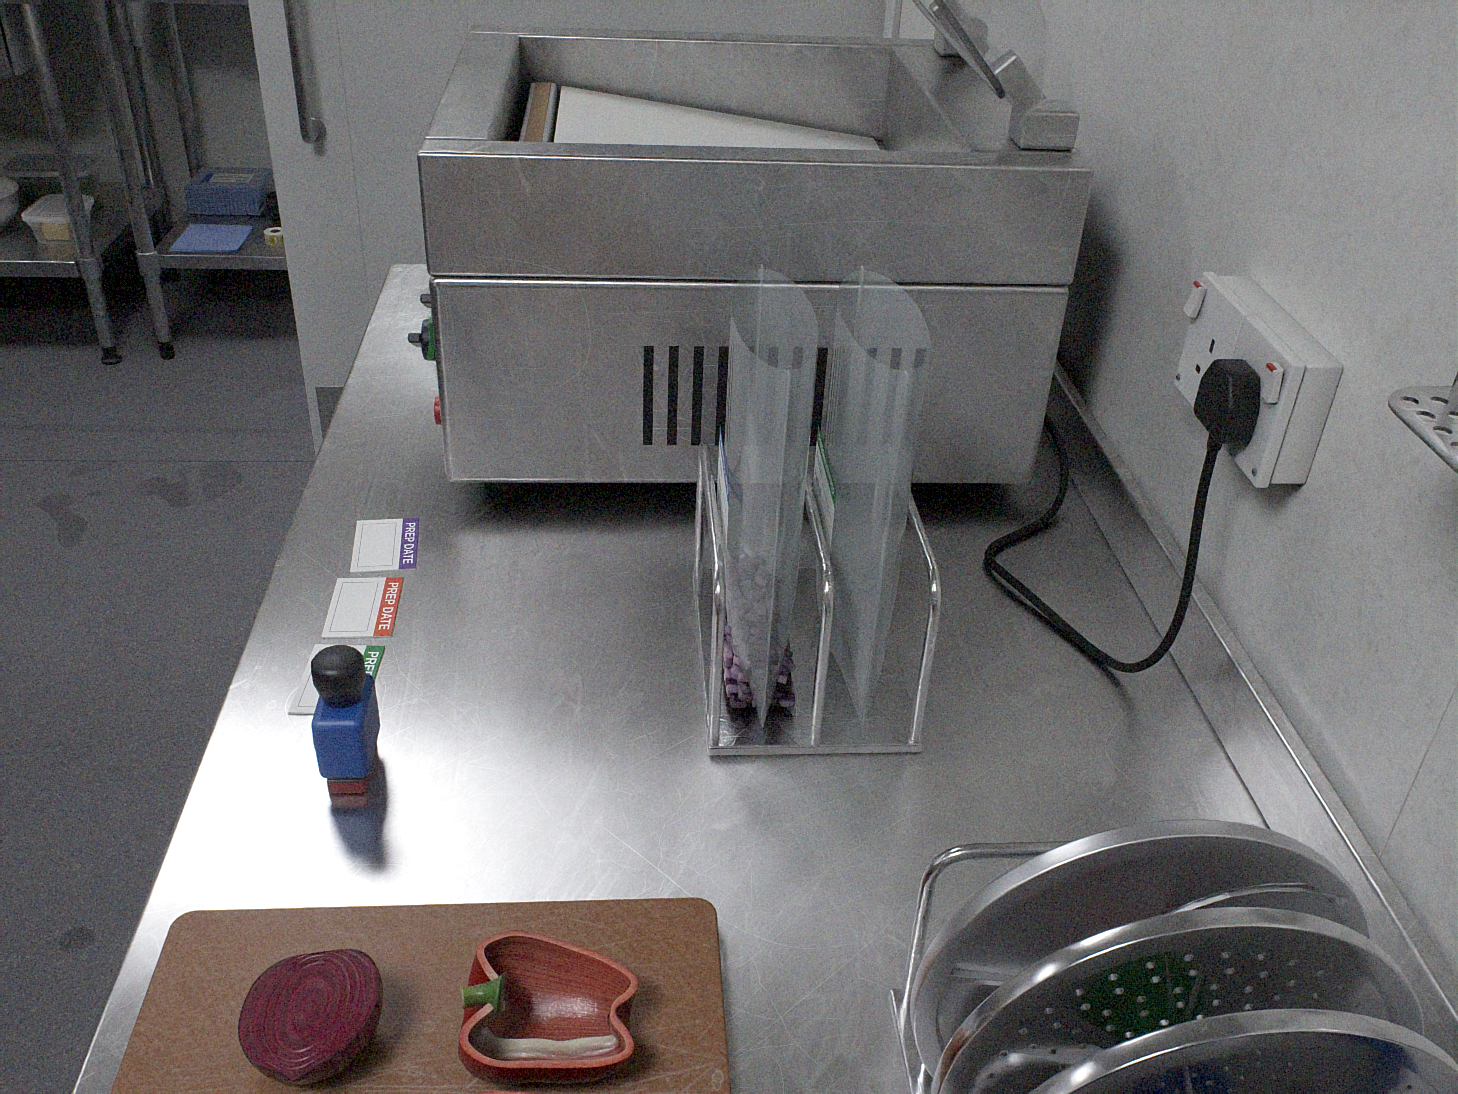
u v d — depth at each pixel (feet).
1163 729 2.990
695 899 2.455
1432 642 2.277
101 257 10.429
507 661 3.087
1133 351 3.611
